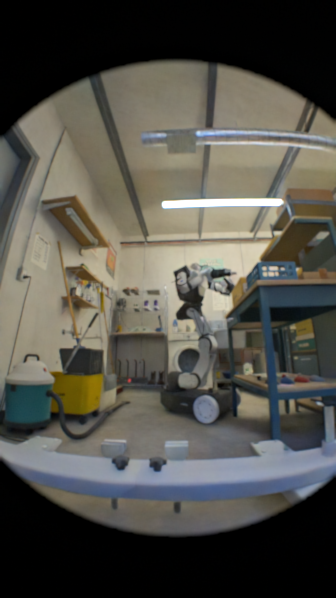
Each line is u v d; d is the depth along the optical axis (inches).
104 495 16.57
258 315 57.49
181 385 75.26
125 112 75.53
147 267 156.85
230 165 102.42
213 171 106.45
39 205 67.77
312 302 39.35
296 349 114.52
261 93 66.45
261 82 61.53
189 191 120.67
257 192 120.49
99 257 121.61
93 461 20.59
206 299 147.36
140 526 18.34
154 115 77.49
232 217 144.17
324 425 48.31
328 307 44.74
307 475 16.61
